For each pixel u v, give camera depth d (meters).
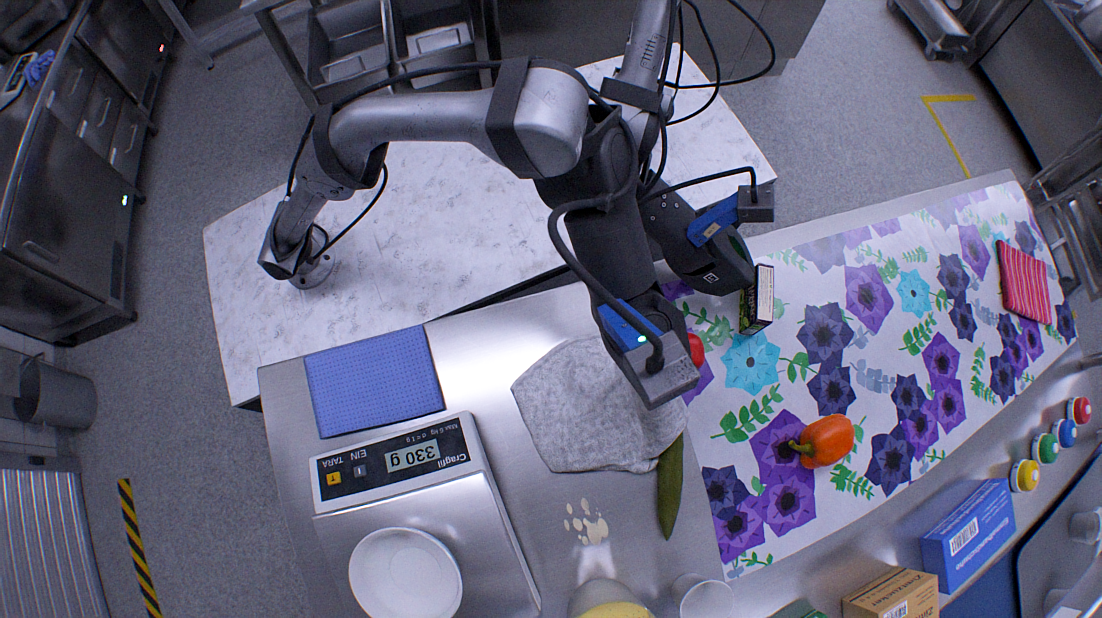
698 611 0.549
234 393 0.745
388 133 0.365
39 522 1.041
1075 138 1.446
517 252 0.823
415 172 0.873
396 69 1.741
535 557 0.609
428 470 0.594
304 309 0.793
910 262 0.742
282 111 1.940
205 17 2.249
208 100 1.996
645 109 0.496
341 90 1.555
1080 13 1.176
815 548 0.599
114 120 1.500
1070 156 1.389
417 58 1.531
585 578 0.599
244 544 1.377
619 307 0.292
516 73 0.324
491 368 0.691
